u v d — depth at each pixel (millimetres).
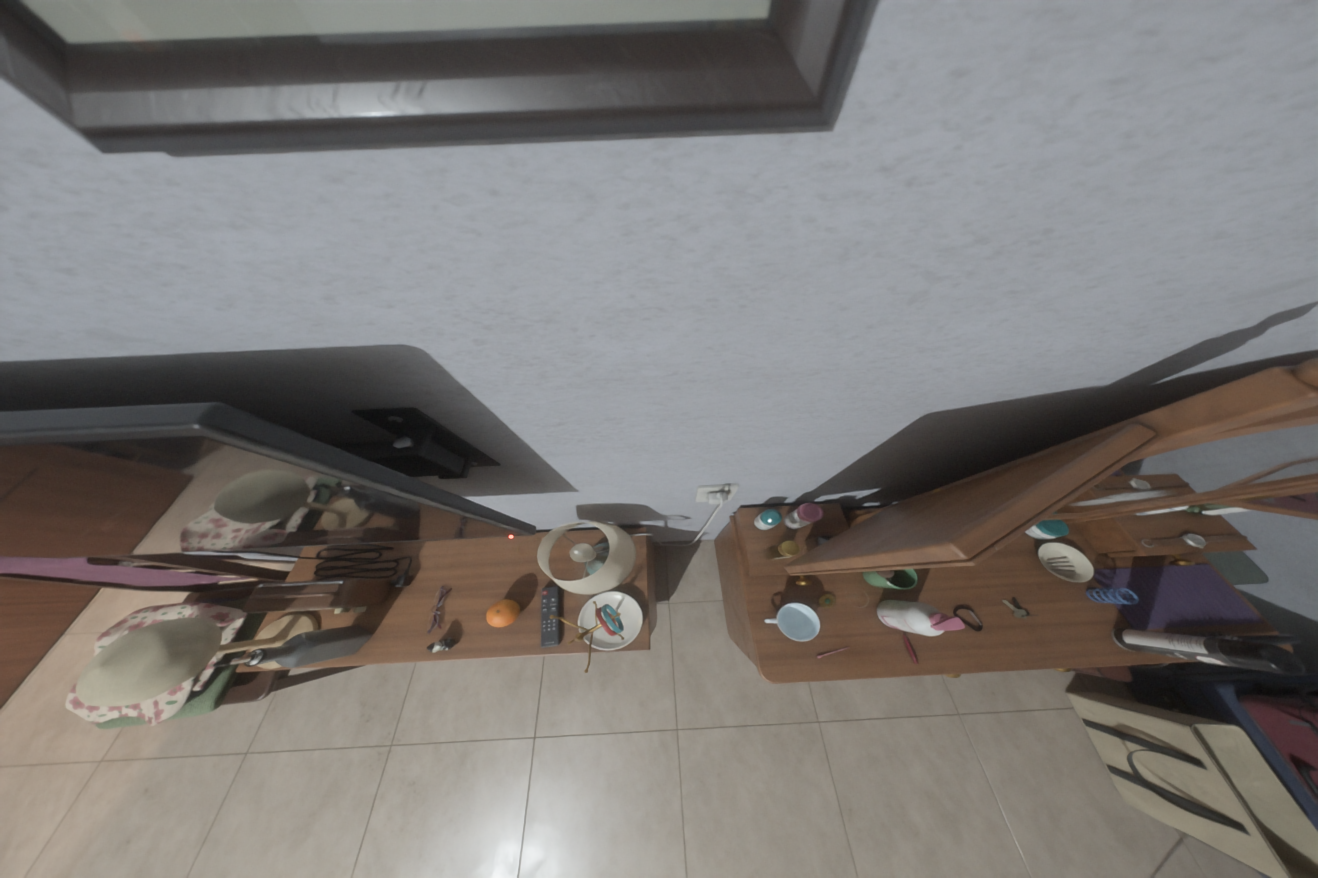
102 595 1489
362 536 469
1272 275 222
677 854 1025
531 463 488
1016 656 709
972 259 200
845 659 712
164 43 100
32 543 404
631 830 1055
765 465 548
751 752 1153
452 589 930
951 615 755
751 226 174
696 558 1530
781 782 1110
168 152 135
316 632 773
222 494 260
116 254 172
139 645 617
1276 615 1233
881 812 1067
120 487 234
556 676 1287
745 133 138
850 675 696
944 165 152
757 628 748
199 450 185
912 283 214
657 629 1371
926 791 1091
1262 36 119
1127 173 159
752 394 334
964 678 1259
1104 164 155
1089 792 1083
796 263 196
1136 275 217
